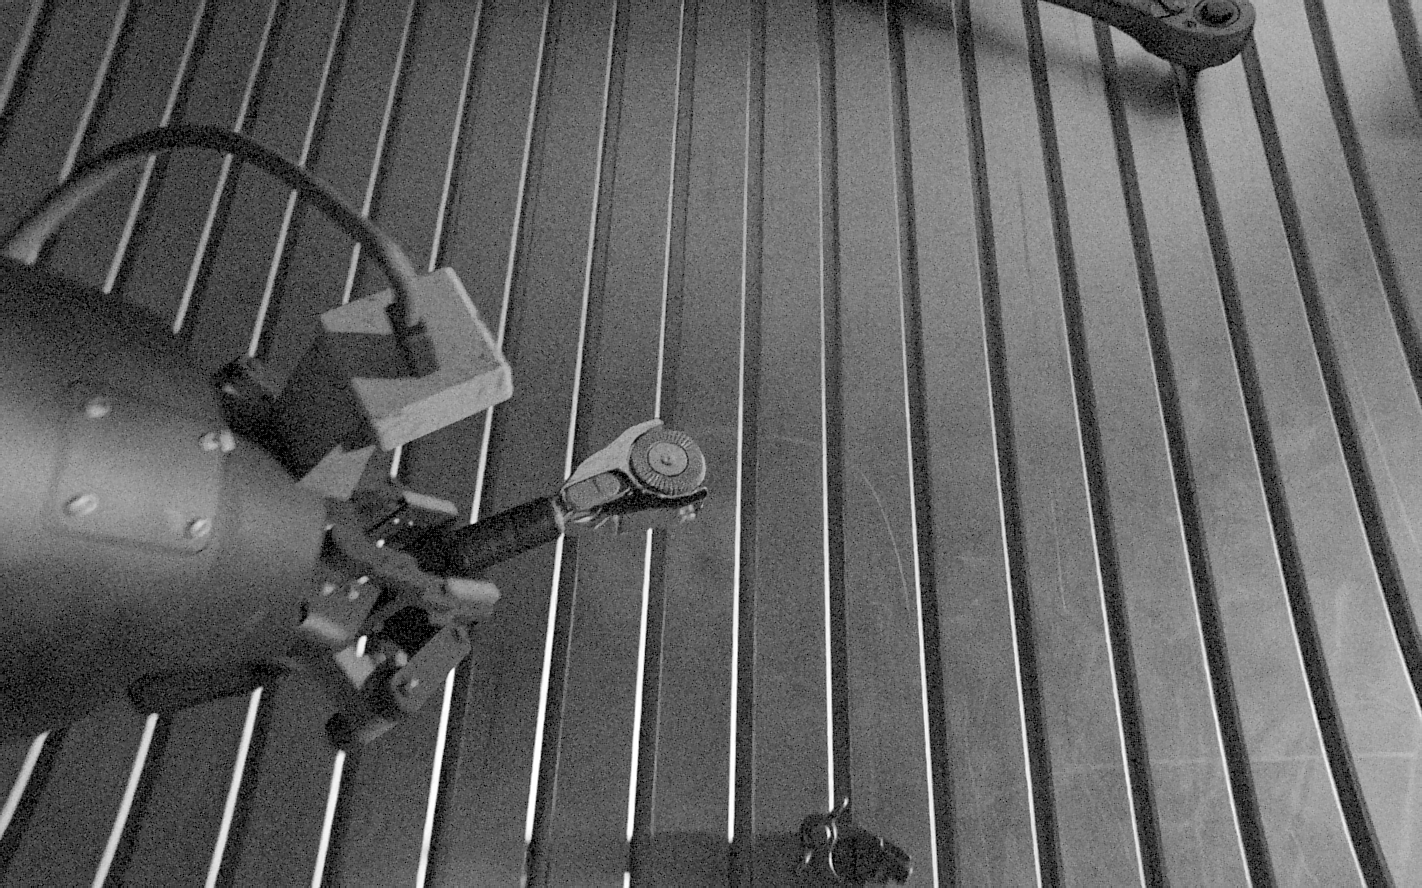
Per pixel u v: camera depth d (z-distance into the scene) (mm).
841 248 536
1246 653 443
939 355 508
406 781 420
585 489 389
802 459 483
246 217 545
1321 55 605
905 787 419
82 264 531
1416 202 548
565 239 539
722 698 434
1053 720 431
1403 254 534
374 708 268
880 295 523
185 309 521
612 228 542
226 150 222
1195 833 412
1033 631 448
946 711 433
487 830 412
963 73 605
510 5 613
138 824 425
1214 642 452
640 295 523
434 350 224
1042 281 527
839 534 479
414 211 546
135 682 310
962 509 472
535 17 609
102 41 597
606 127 584
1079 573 459
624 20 624
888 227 542
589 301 533
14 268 181
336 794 420
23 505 160
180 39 600
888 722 430
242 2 613
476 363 235
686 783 420
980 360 507
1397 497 475
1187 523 482
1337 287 525
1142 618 450
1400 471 481
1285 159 562
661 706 433
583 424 504
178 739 428
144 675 310
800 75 589
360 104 579
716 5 613
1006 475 493
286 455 242
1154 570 459
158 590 188
